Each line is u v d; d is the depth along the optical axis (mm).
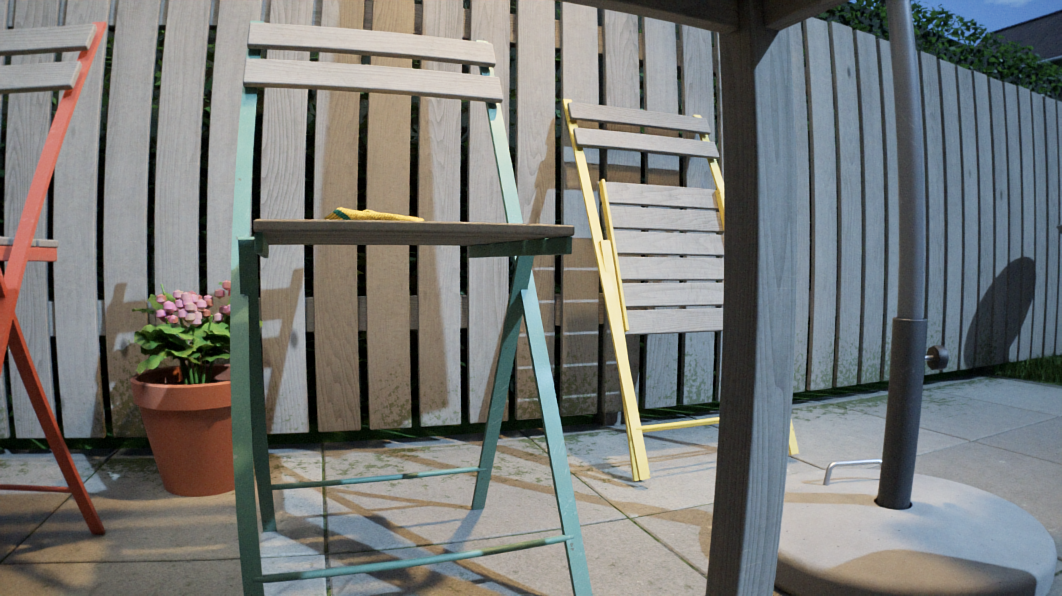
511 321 877
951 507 792
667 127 1523
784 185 521
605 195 1366
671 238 1410
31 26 1092
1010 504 806
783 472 539
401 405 1409
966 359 2066
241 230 748
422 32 1375
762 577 541
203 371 1091
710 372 1670
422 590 769
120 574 728
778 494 539
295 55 1289
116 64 1163
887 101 1859
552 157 1492
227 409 1048
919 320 784
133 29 1168
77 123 1143
